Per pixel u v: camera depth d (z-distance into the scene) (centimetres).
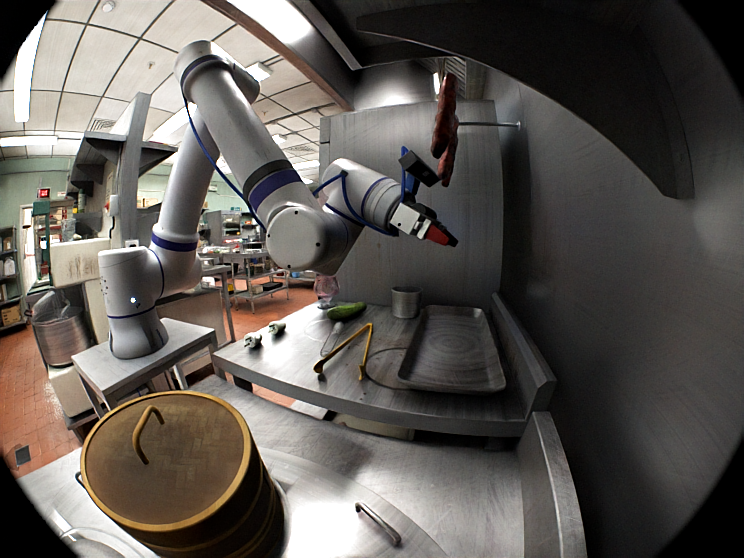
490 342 52.8
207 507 9.7
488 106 68.8
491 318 73.3
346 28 19.4
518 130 63.9
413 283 88.5
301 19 87.6
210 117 34.0
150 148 104.7
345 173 46.2
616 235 22.2
